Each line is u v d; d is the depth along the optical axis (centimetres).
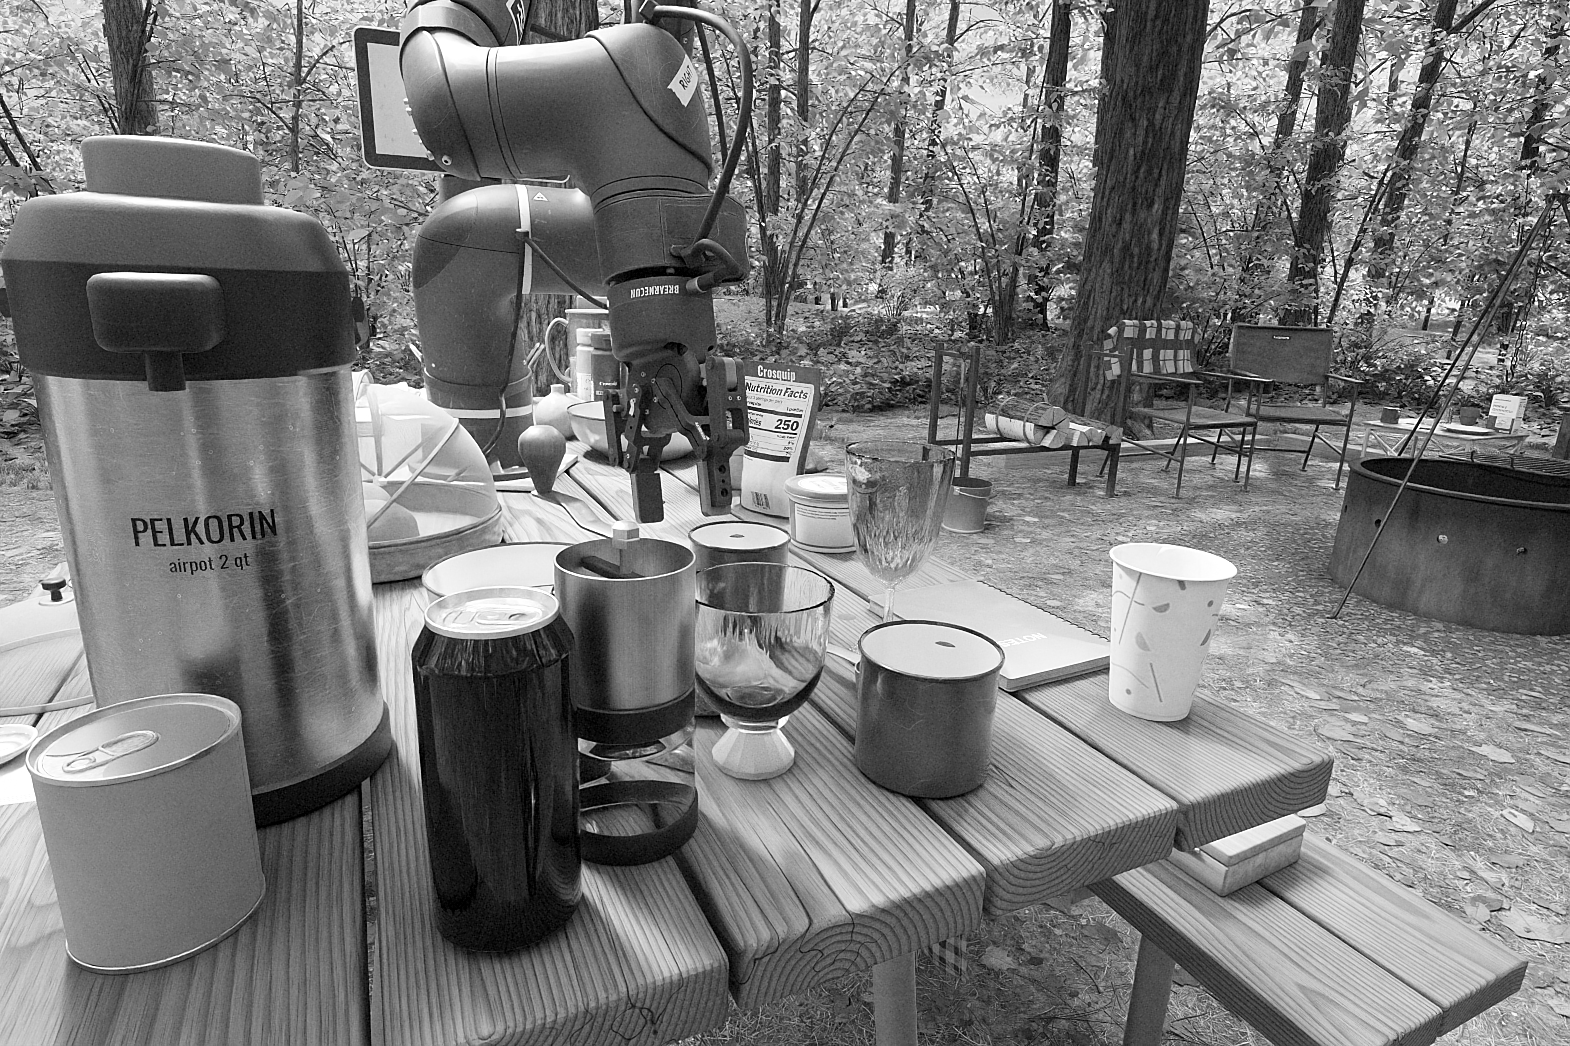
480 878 36.6
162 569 41.4
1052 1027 127.9
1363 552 320.6
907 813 49.8
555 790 37.2
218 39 3584.2
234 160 42.0
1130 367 443.6
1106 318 639.1
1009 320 1055.9
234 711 40.1
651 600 41.1
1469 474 350.6
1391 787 195.5
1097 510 433.3
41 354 38.9
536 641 35.4
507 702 34.7
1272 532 405.0
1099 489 480.0
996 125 950.8
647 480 65.5
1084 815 50.3
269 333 41.2
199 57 595.8
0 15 3765.3
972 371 401.4
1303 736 216.4
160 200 38.7
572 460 135.4
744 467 111.7
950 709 49.4
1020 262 966.8
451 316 113.7
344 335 45.8
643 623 41.3
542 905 38.0
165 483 40.5
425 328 116.0
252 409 41.5
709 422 60.5
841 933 41.7
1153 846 51.6
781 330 1035.4
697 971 38.1
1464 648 276.8
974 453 413.6
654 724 42.9
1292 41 2787.0
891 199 3088.9
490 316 116.2
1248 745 58.9
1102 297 638.7
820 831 47.9
